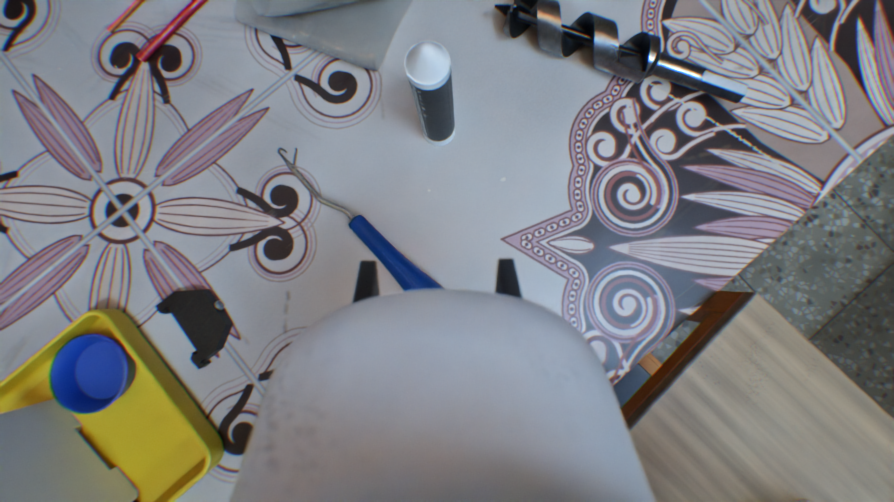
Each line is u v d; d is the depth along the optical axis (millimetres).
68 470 264
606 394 87
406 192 311
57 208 315
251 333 303
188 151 317
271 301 305
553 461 67
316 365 84
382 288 304
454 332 84
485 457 65
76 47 327
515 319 90
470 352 80
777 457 354
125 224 312
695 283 300
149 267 309
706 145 310
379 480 63
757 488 352
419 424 69
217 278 307
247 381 300
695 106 313
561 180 309
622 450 77
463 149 313
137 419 295
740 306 369
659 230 304
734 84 292
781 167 307
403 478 62
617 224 305
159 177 315
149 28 327
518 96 316
